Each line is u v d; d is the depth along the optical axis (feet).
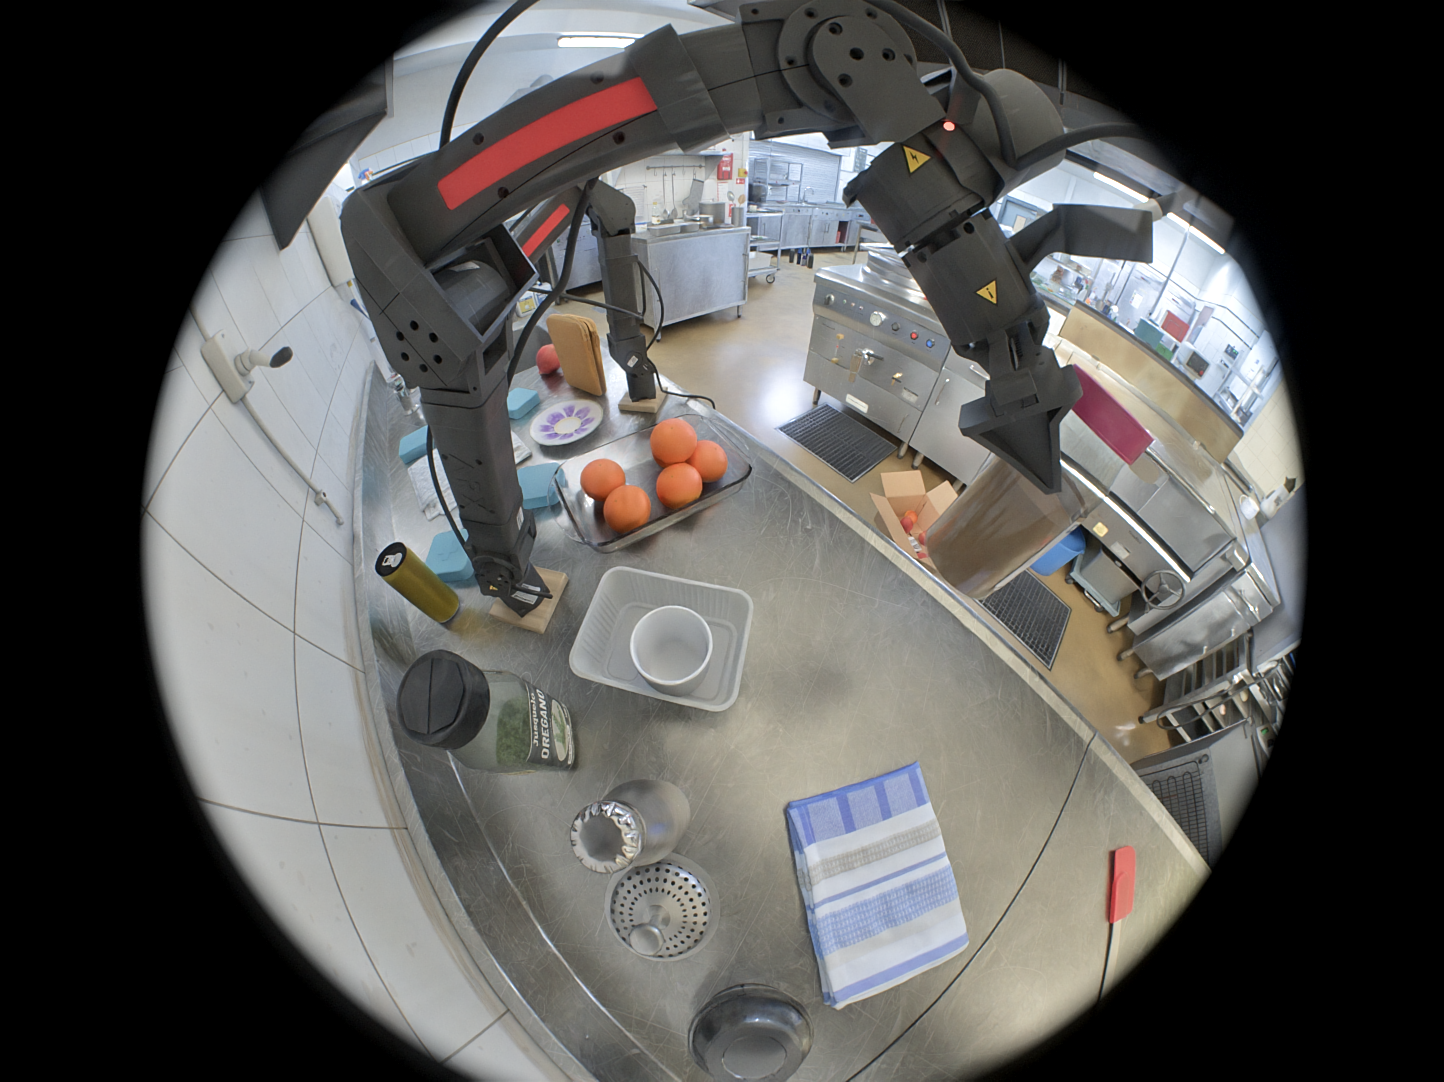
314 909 0.264
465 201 0.354
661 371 8.501
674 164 7.407
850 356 5.924
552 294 0.660
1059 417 0.407
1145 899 0.571
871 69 0.224
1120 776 0.982
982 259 0.401
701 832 1.043
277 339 1.013
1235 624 2.046
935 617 1.531
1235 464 3.017
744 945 0.810
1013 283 0.407
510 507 1.018
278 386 1.002
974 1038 0.448
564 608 1.531
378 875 0.512
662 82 0.264
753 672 1.390
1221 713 2.196
